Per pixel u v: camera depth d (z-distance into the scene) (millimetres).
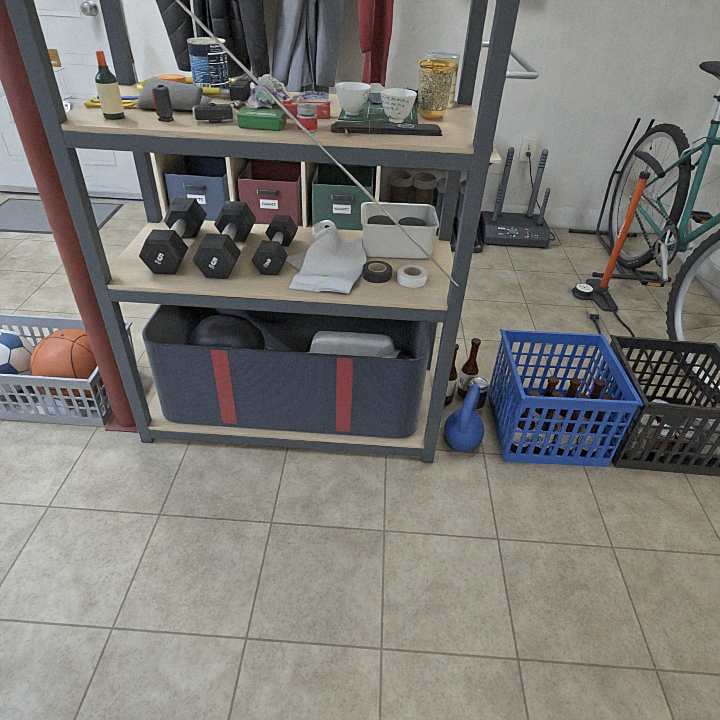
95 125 1076
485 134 1037
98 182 3041
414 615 1260
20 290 2301
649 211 2966
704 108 2633
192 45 1241
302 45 2403
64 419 1688
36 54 994
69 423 1700
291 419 1579
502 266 2647
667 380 1991
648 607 1298
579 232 2983
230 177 2593
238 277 1355
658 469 1636
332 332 1796
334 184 2889
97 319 1438
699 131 2699
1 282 2346
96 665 1148
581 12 2420
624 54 2511
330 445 1607
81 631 1201
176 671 1145
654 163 2028
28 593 1265
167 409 1590
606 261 2734
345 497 1518
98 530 1404
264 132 1085
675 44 2475
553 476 1608
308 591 1296
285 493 1520
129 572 1316
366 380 1470
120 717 1074
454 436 1627
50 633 1195
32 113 1118
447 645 1209
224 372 1479
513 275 2579
